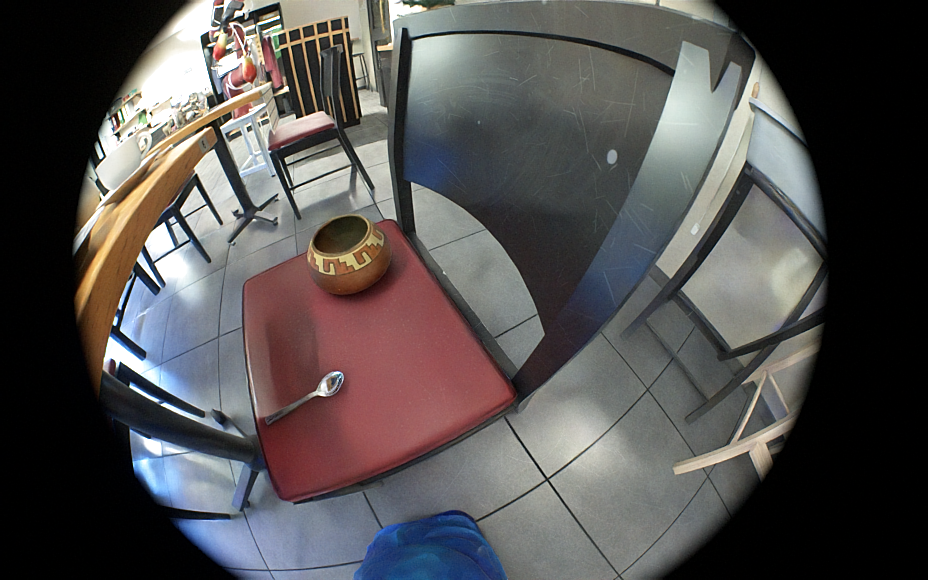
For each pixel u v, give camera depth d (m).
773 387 0.378
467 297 0.962
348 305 0.392
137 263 0.794
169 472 0.380
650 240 0.125
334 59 0.859
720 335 0.690
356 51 3.433
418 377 0.312
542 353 0.250
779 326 0.410
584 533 0.407
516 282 1.003
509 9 0.183
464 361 0.332
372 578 0.210
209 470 0.460
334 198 1.433
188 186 0.967
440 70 0.305
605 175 0.166
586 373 0.747
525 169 0.269
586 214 0.193
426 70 0.318
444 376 0.315
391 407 0.288
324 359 0.332
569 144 0.200
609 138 0.156
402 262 0.447
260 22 1.990
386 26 2.299
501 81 0.252
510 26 0.198
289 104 3.318
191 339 0.799
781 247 0.379
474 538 0.384
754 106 0.209
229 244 1.216
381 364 0.325
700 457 0.397
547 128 0.221
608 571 0.289
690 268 0.615
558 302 0.237
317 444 0.252
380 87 2.640
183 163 0.211
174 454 0.444
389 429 0.271
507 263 1.068
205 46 1.687
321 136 1.102
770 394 0.419
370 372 0.316
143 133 0.162
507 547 0.413
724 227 0.423
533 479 0.547
